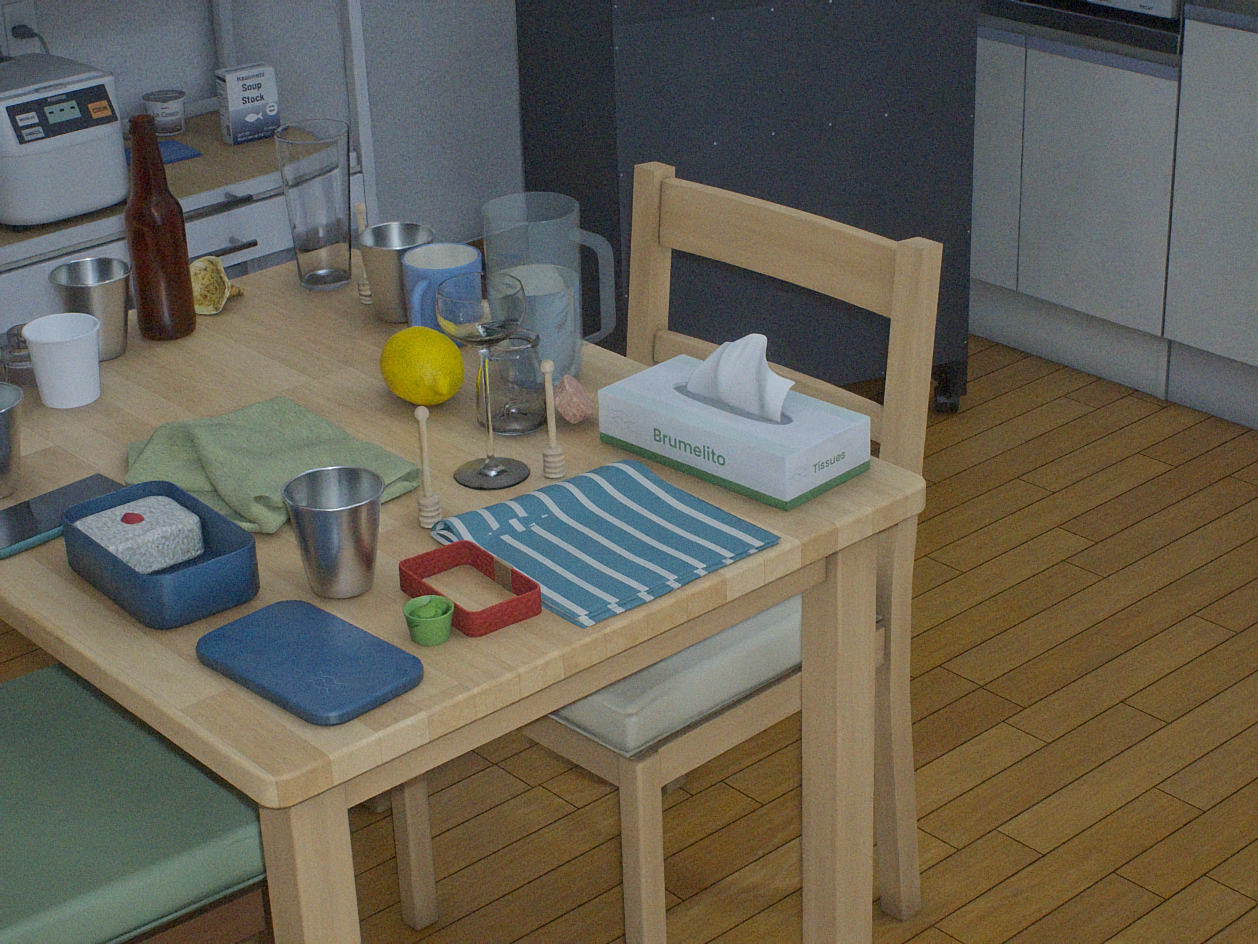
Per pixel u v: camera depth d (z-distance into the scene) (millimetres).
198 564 1852
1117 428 3830
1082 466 3703
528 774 2942
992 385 4008
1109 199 3856
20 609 1904
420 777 2578
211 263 2499
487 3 4429
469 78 4454
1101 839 2771
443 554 1929
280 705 1741
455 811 2872
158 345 2415
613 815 2852
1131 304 3889
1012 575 3380
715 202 2524
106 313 2351
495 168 4564
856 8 3481
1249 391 3792
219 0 3994
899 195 3638
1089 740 2970
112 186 3545
